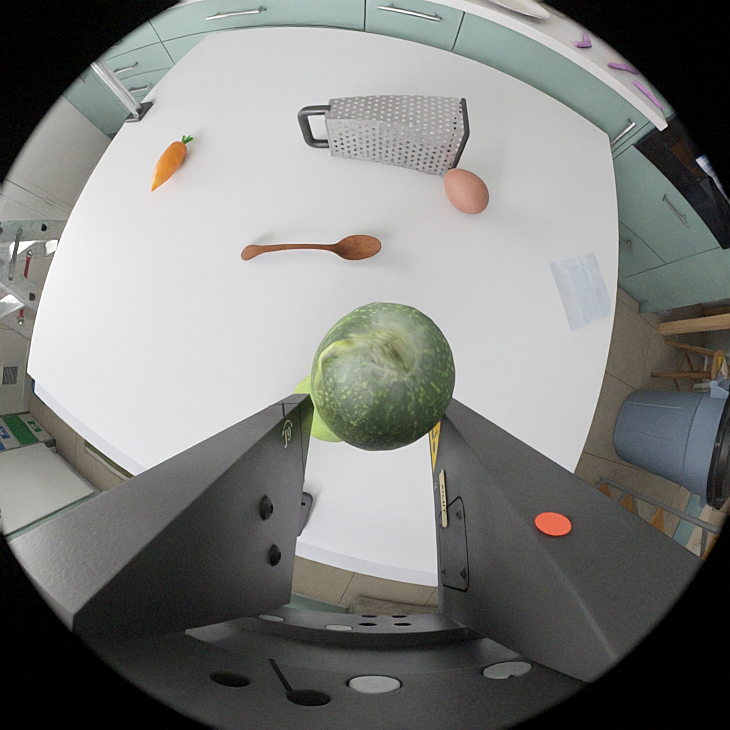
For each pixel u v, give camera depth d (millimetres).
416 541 364
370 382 52
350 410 54
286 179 370
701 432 577
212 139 369
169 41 428
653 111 259
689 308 1187
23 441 851
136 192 365
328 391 56
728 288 508
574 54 265
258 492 54
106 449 359
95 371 358
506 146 379
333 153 362
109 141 1058
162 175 335
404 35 421
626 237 761
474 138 378
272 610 50
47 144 632
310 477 363
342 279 369
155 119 369
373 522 363
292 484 77
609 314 376
